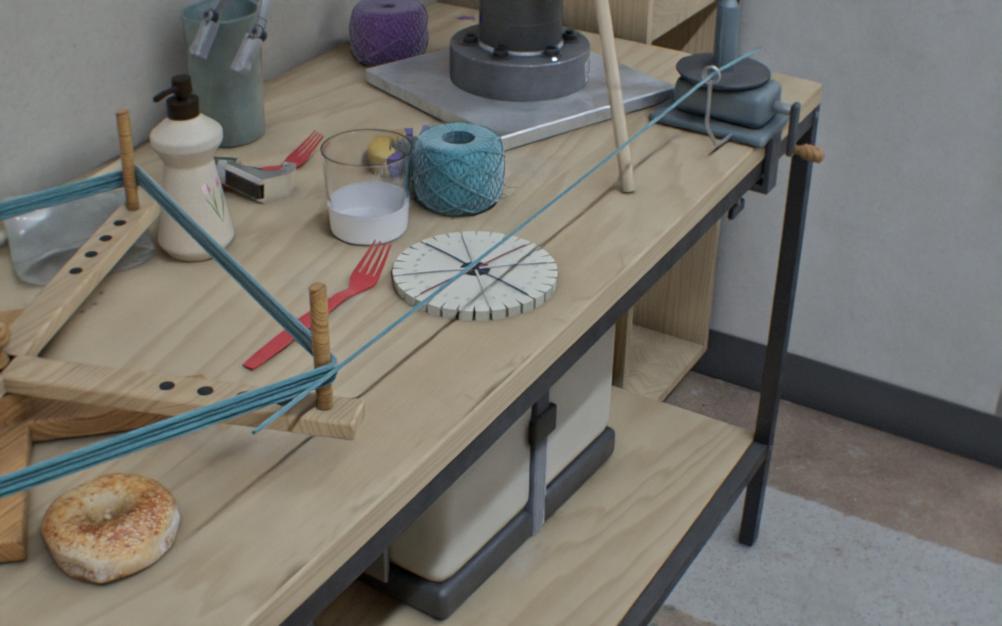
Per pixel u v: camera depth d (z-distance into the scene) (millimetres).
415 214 1344
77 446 1003
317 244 1288
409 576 1637
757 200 2264
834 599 1958
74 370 970
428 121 1551
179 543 910
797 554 2048
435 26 1846
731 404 2400
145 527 884
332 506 949
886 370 2276
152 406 946
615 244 1294
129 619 844
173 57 1506
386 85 1619
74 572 867
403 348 1130
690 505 1837
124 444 840
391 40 1667
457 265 1234
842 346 2302
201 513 939
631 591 1688
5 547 872
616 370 2098
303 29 1704
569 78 1563
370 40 1671
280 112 1573
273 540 916
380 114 1568
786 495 2175
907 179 2099
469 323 1165
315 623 1631
